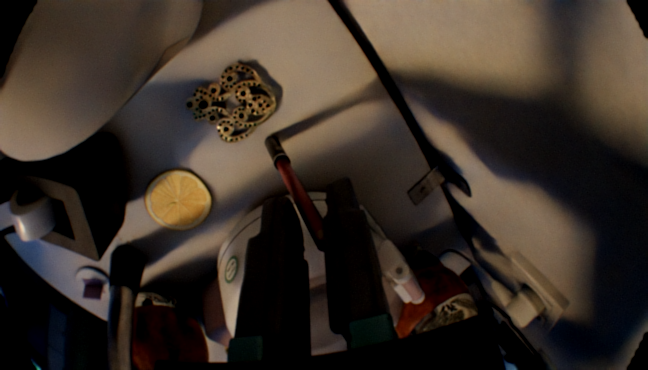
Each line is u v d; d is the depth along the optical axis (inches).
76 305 21.72
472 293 24.12
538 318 10.97
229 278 7.32
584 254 4.90
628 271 3.11
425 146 11.55
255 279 3.84
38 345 39.74
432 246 13.89
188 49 6.00
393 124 9.37
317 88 7.83
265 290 3.65
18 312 32.07
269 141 7.67
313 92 7.85
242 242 7.73
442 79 6.26
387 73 9.03
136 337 6.77
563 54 2.57
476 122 6.33
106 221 5.32
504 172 6.74
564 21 2.15
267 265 4.00
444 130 8.53
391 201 11.11
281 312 3.40
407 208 11.68
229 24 6.09
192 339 7.92
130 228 7.57
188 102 6.48
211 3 5.64
